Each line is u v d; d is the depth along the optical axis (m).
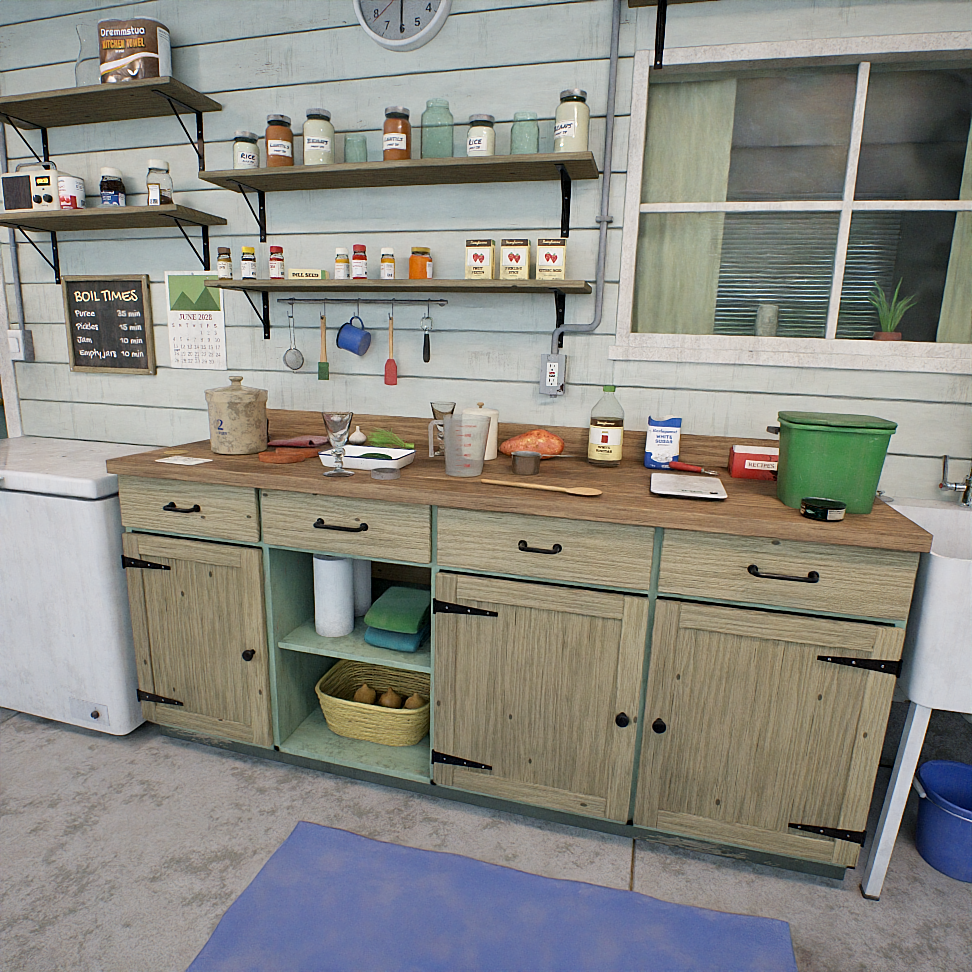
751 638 1.362
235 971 1.222
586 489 1.452
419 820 1.658
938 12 1.505
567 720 1.518
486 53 1.796
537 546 1.440
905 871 1.519
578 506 1.371
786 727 1.382
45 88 2.192
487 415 1.811
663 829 1.505
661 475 1.605
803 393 1.768
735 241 3.917
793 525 1.264
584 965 1.264
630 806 1.540
